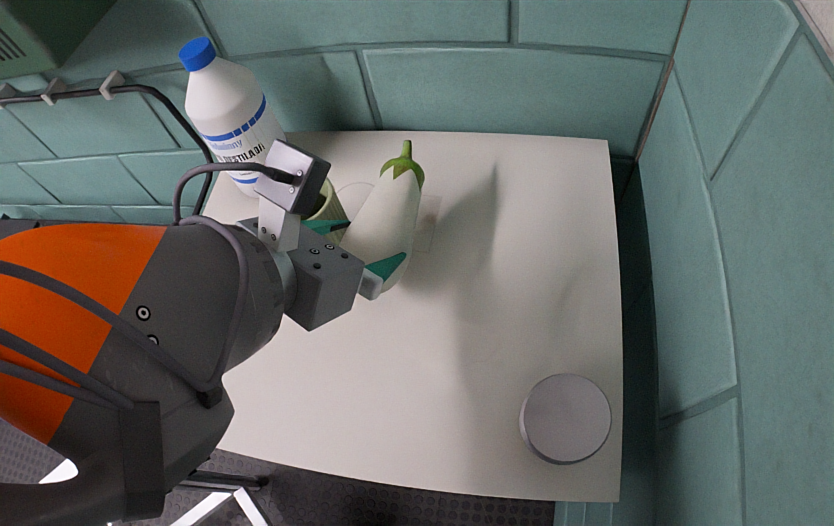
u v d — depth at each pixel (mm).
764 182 299
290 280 337
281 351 534
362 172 646
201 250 261
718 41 366
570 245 556
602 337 498
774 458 249
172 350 211
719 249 387
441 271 560
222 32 553
